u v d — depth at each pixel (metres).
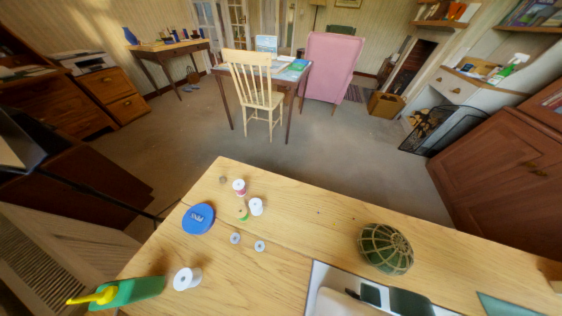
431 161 1.370
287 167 1.357
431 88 1.685
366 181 1.287
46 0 1.125
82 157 0.626
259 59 0.891
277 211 0.313
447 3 1.520
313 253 0.260
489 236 0.800
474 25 1.230
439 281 0.233
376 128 1.922
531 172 0.704
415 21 1.953
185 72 2.643
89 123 1.353
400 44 2.976
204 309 0.200
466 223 0.935
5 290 0.295
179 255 0.245
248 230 0.283
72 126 1.269
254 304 0.208
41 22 1.137
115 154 1.359
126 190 0.851
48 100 1.098
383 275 0.239
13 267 0.293
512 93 0.993
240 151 1.473
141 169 1.251
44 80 1.050
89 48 1.450
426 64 1.710
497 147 0.881
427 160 1.529
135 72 1.913
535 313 0.203
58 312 0.253
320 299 0.190
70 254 0.342
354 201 0.338
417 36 2.070
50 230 0.408
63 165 0.575
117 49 1.664
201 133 1.649
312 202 0.332
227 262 0.243
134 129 1.651
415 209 1.112
